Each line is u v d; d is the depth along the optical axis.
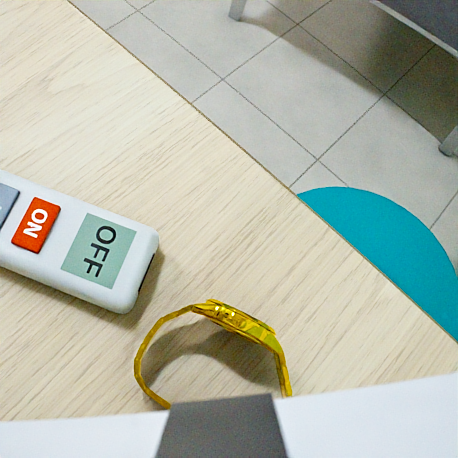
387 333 0.328
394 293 0.340
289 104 1.320
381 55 1.450
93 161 0.340
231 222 0.340
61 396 0.281
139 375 0.273
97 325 0.300
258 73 1.343
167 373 0.296
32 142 0.337
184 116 0.365
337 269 0.340
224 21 1.396
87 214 0.304
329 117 1.327
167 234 0.329
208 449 0.052
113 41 0.381
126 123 0.355
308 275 0.335
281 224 0.345
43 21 0.378
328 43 1.430
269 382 0.304
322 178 1.251
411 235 0.702
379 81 1.408
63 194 0.309
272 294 0.326
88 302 0.304
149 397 0.289
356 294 0.335
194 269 0.323
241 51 1.363
